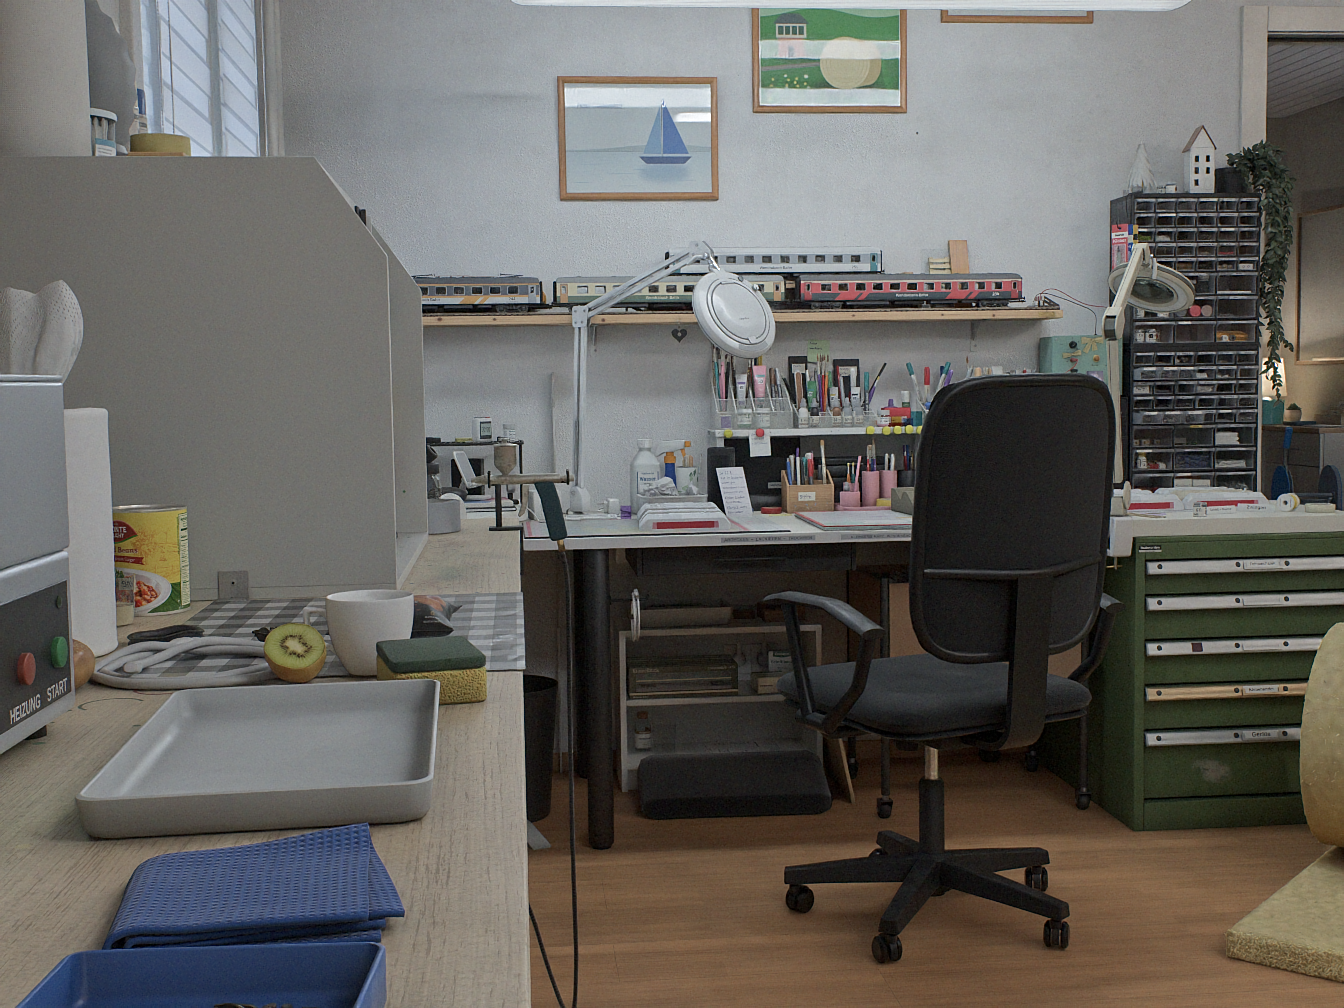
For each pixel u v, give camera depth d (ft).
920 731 9.098
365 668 3.725
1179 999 8.727
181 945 1.913
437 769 2.839
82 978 1.747
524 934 1.980
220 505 5.158
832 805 12.794
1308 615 12.028
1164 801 11.968
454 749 2.994
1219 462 14.054
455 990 1.800
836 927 9.941
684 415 13.952
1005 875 10.932
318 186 5.117
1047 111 14.099
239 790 2.437
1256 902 10.309
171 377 5.111
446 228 13.613
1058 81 14.090
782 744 13.913
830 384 13.802
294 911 1.960
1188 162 13.841
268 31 12.578
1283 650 11.925
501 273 13.691
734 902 10.446
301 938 1.953
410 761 2.863
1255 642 11.922
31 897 2.159
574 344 13.187
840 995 8.844
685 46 13.716
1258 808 12.031
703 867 11.209
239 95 11.327
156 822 2.422
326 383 5.165
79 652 3.624
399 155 13.526
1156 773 11.992
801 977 9.118
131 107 6.435
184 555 4.920
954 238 14.094
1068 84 14.101
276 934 1.946
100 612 4.093
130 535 4.808
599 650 11.541
